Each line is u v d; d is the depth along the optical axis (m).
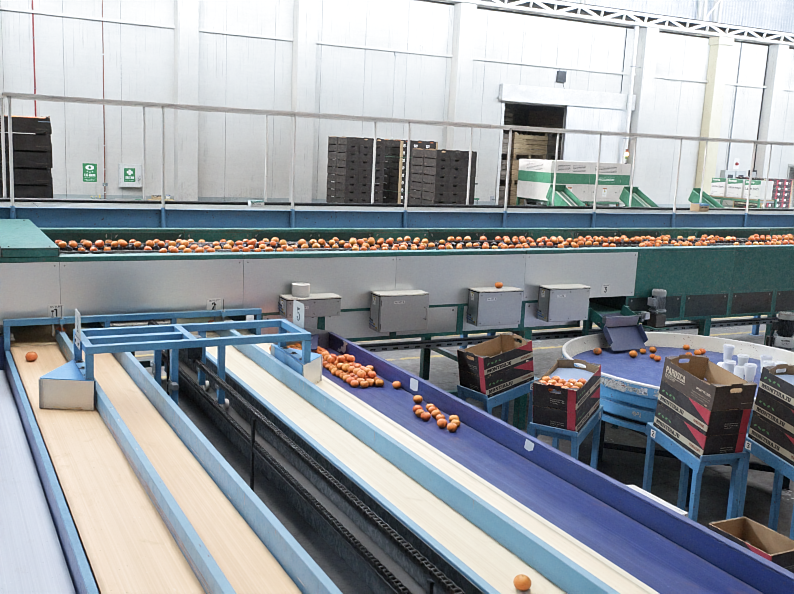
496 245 8.792
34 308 5.738
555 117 26.267
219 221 8.293
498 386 6.655
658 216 10.781
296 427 4.061
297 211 8.631
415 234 8.838
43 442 4.016
